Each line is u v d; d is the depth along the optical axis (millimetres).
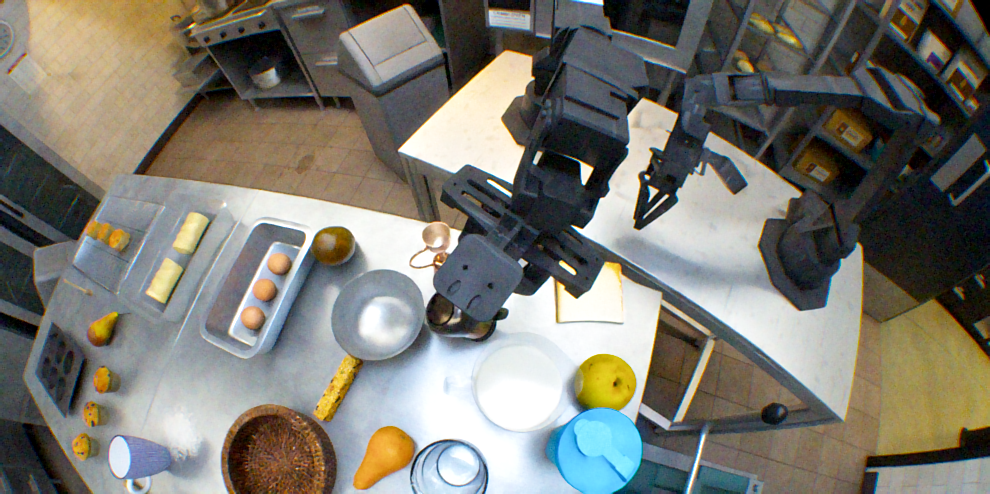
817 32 656
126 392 651
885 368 925
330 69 1747
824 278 381
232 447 512
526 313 552
